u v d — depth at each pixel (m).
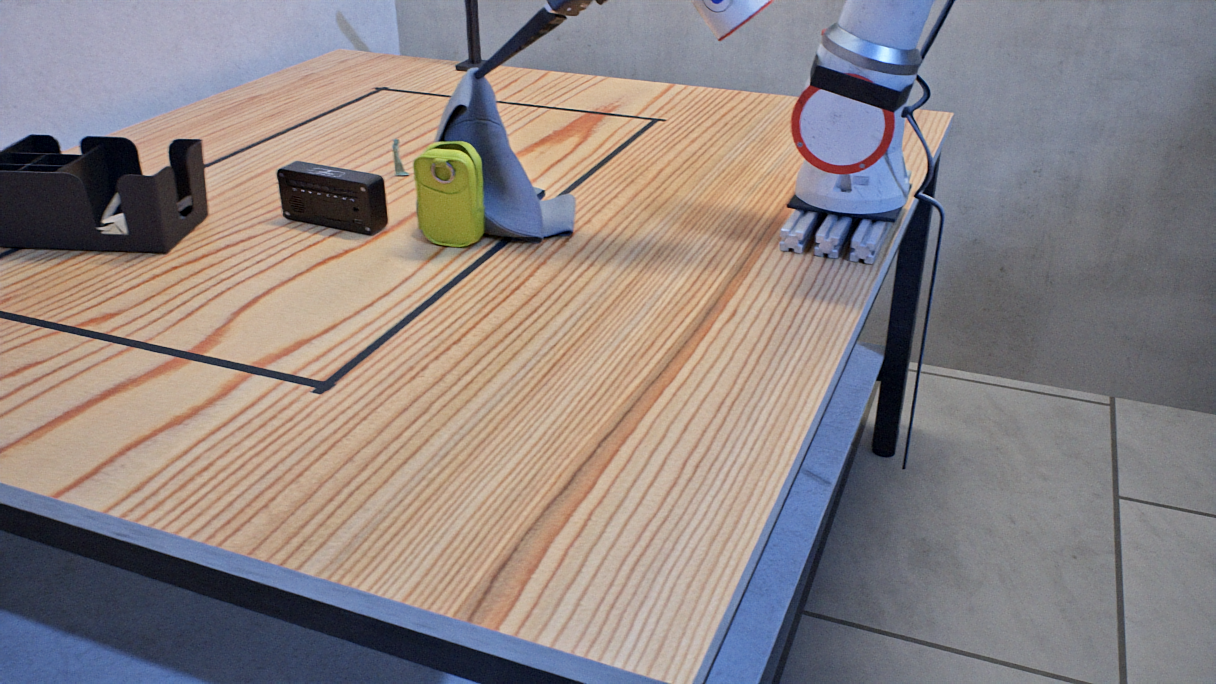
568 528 0.881
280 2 2.249
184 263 1.348
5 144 1.698
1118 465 2.191
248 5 2.160
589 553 0.854
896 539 1.984
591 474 0.948
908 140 1.780
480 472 0.951
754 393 1.069
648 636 0.773
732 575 0.830
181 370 1.111
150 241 1.364
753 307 1.237
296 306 1.241
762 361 1.126
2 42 1.662
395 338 1.172
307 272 1.324
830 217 1.399
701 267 1.336
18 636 1.443
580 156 1.712
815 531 1.637
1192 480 2.145
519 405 1.050
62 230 1.366
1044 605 1.829
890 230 1.440
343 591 0.825
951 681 1.678
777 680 1.680
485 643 0.788
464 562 0.844
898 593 1.855
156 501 0.915
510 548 0.859
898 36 1.179
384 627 0.841
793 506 1.691
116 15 1.857
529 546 0.861
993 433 2.296
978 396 2.429
